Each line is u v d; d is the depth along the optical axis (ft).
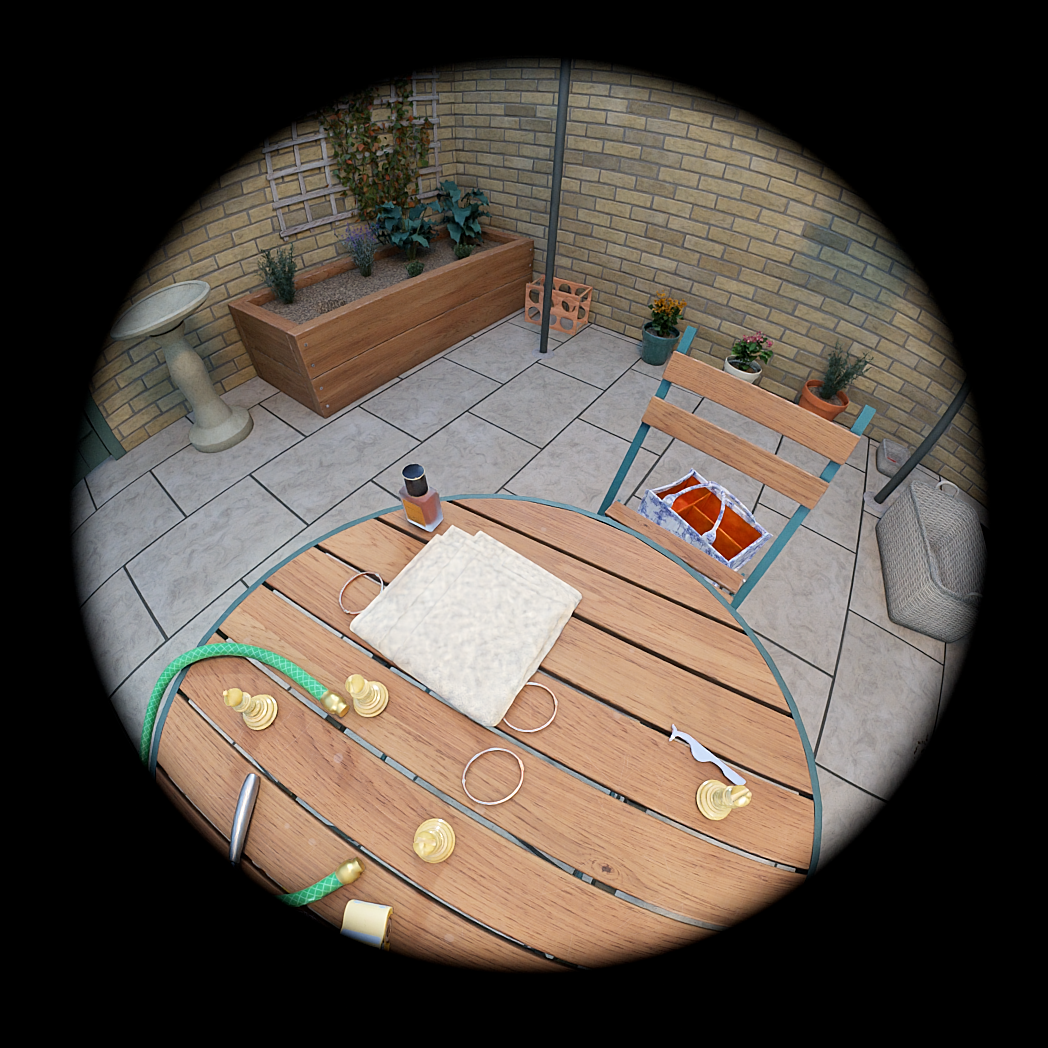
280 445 5.756
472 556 1.796
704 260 6.594
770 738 1.396
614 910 1.052
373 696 1.367
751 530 4.591
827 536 5.152
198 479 5.254
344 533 1.905
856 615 4.384
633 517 3.228
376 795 1.234
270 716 1.332
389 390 6.735
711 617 1.735
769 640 4.176
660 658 1.634
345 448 5.763
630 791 1.282
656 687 1.516
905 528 4.478
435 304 6.860
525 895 1.077
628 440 6.191
